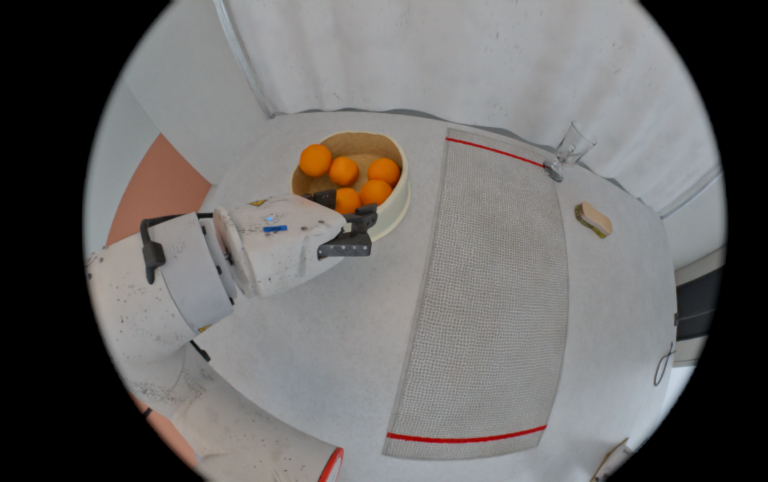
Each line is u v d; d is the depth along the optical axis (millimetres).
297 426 168
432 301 272
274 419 67
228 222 87
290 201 164
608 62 144
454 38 257
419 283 287
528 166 393
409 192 349
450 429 178
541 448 126
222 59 313
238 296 262
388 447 162
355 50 316
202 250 65
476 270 291
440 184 361
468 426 178
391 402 205
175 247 51
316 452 51
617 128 260
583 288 269
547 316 251
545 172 388
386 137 317
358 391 212
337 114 475
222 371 188
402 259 303
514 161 397
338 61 352
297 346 237
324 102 456
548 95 299
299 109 491
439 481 120
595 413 130
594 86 217
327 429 174
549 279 280
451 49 282
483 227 323
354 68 363
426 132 433
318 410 190
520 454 131
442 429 179
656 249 289
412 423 186
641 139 225
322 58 332
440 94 399
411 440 170
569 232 323
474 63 297
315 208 164
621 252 296
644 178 303
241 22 178
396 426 183
